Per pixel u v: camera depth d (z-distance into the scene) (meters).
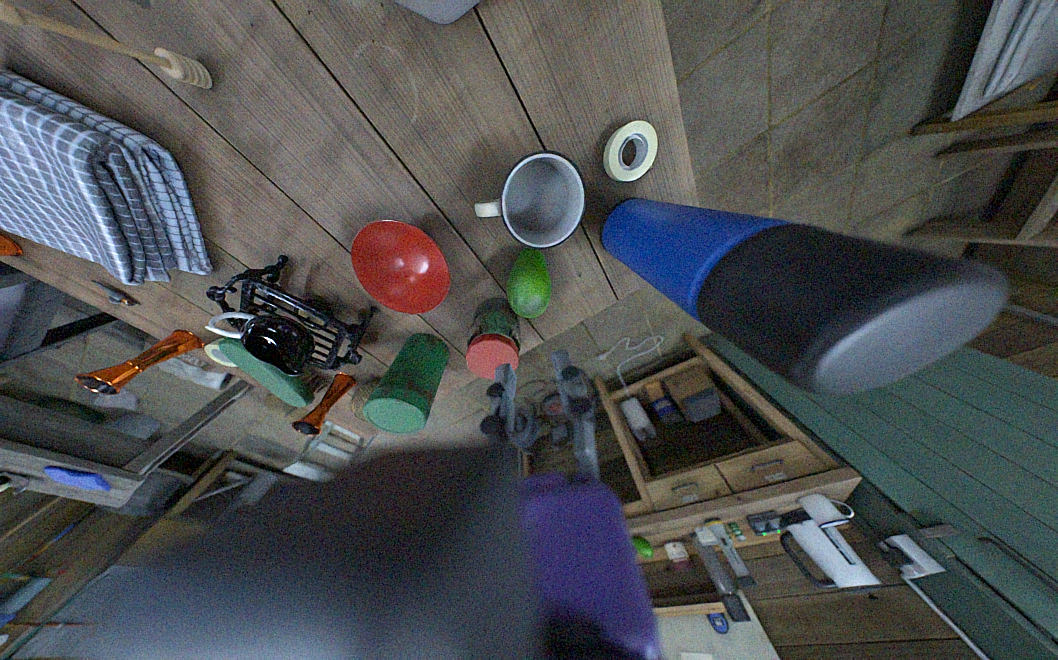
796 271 0.096
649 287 1.233
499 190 0.272
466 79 0.215
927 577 0.680
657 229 0.186
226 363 0.397
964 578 0.566
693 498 0.889
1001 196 0.986
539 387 1.691
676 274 0.158
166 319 0.360
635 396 1.540
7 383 1.513
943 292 0.069
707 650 0.878
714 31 0.694
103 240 0.219
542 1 0.188
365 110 0.225
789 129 0.842
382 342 0.403
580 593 0.057
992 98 0.717
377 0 0.184
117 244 0.224
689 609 0.922
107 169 0.201
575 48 0.205
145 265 0.254
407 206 0.278
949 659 0.645
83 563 1.570
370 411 0.288
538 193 0.272
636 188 0.274
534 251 0.293
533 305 0.279
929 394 0.772
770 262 0.106
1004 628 0.533
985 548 0.560
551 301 0.365
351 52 0.201
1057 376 0.835
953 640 0.658
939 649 0.661
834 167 0.919
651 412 1.674
